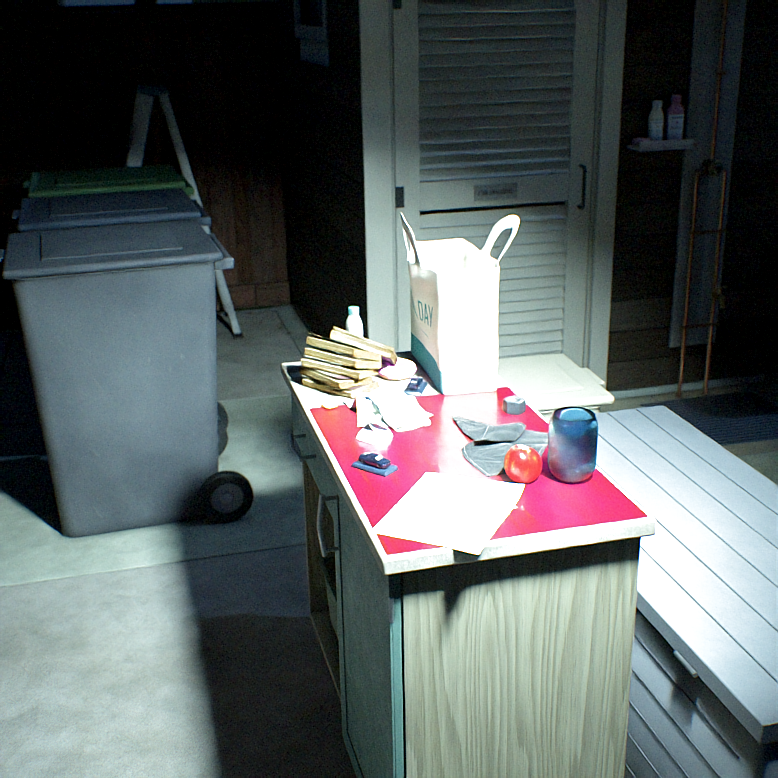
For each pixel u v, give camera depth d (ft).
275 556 12.274
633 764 8.208
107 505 12.743
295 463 14.733
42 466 14.805
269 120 21.138
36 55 19.623
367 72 14.058
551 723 7.032
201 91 20.594
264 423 16.151
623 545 6.697
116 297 11.835
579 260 15.842
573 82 14.906
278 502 13.598
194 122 20.783
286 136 20.493
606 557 6.695
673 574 7.913
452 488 7.065
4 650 10.589
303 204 19.446
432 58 14.358
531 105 14.930
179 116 20.619
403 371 9.049
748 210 16.220
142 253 11.981
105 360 12.067
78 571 12.041
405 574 6.358
